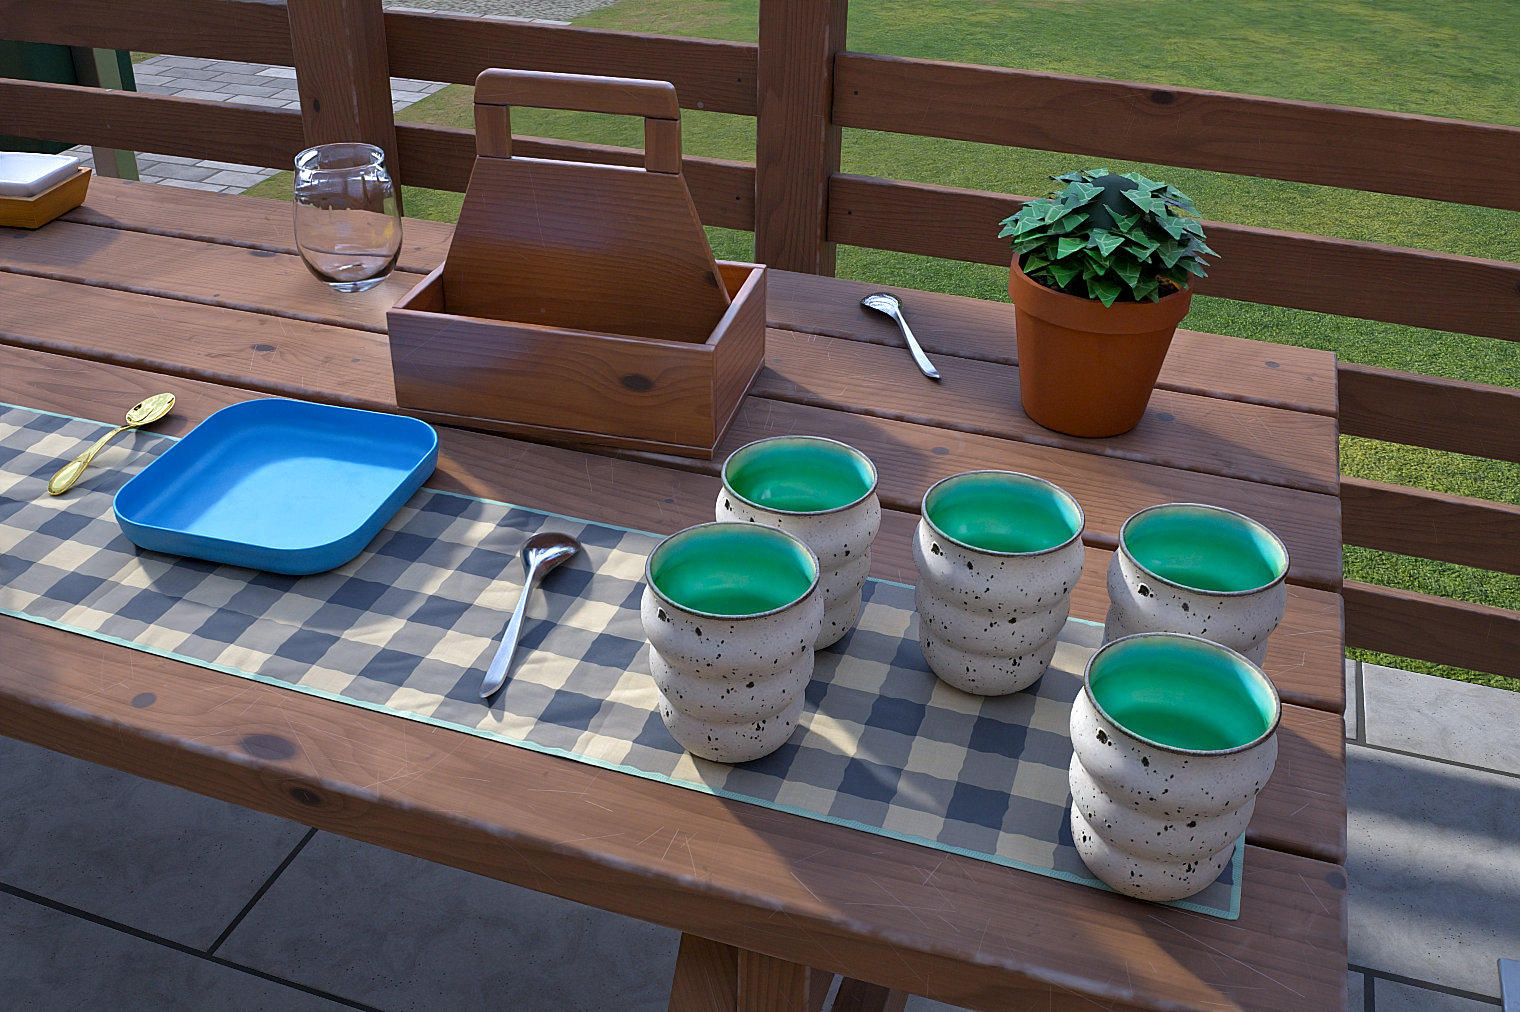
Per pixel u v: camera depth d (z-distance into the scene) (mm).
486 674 799
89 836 1720
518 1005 1523
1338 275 1693
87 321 1202
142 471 936
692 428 1005
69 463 979
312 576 882
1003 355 1170
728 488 775
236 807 1770
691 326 1051
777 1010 725
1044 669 784
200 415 1061
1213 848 629
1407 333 3058
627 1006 1525
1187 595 702
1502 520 1772
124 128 2166
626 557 907
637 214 1016
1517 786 1837
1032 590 733
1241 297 1745
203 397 1086
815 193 1831
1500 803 1809
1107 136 1703
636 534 930
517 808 714
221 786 756
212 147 2131
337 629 837
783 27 1739
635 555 909
